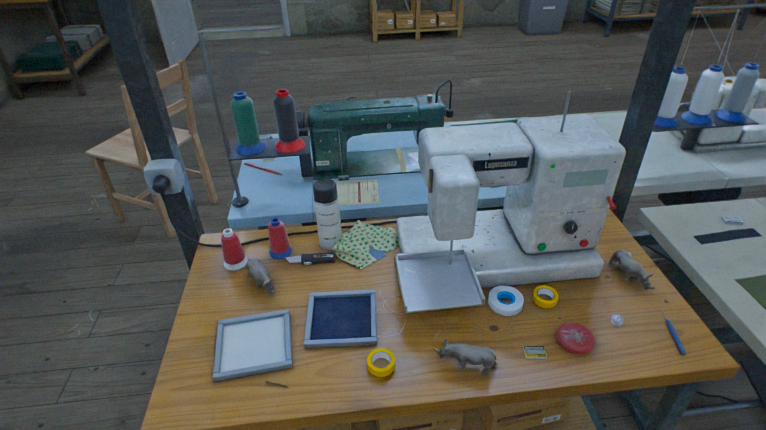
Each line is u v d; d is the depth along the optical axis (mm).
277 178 1753
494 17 5840
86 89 4461
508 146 1102
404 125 1693
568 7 5872
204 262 1336
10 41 4348
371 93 4279
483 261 1232
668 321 1129
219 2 7064
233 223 1572
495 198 1635
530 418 1526
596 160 1088
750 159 1806
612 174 1116
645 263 1304
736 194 1879
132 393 1913
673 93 1539
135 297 2332
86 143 3610
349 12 5617
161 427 950
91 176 3231
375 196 1650
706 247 1412
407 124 1693
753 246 1412
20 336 2152
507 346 1092
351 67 4811
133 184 3143
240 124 1440
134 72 1173
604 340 1101
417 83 4448
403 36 5602
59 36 4033
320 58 5040
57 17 5123
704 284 1309
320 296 1210
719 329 1671
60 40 4051
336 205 1298
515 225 1283
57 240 2692
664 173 1738
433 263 1217
